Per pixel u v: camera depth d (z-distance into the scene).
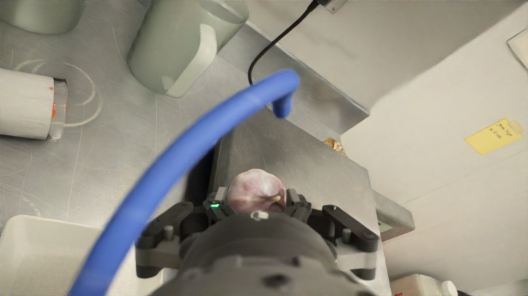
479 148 0.862
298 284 0.070
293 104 0.741
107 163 0.396
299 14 0.597
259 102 0.086
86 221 0.351
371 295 0.072
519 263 1.443
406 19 0.599
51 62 0.413
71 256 0.324
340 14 0.595
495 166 0.921
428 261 1.454
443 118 0.785
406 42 0.634
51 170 0.352
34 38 0.413
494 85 0.707
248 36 0.614
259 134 0.469
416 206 1.098
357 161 0.921
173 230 0.200
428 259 1.437
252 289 0.067
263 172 0.292
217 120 0.078
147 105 0.477
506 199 1.050
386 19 0.600
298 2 0.580
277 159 0.468
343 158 0.591
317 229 0.232
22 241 0.300
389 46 0.642
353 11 0.590
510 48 0.638
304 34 0.627
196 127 0.075
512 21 0.596
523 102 0.741
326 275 0.080
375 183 1.001
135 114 0.456
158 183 0.068
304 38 0.634
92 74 0.443
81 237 0.320
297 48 0.651
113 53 0.483
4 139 0.338
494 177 0.961
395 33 0.620
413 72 0.687
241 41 0.622
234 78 0.646
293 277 0.073
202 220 0.228
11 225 0.281
